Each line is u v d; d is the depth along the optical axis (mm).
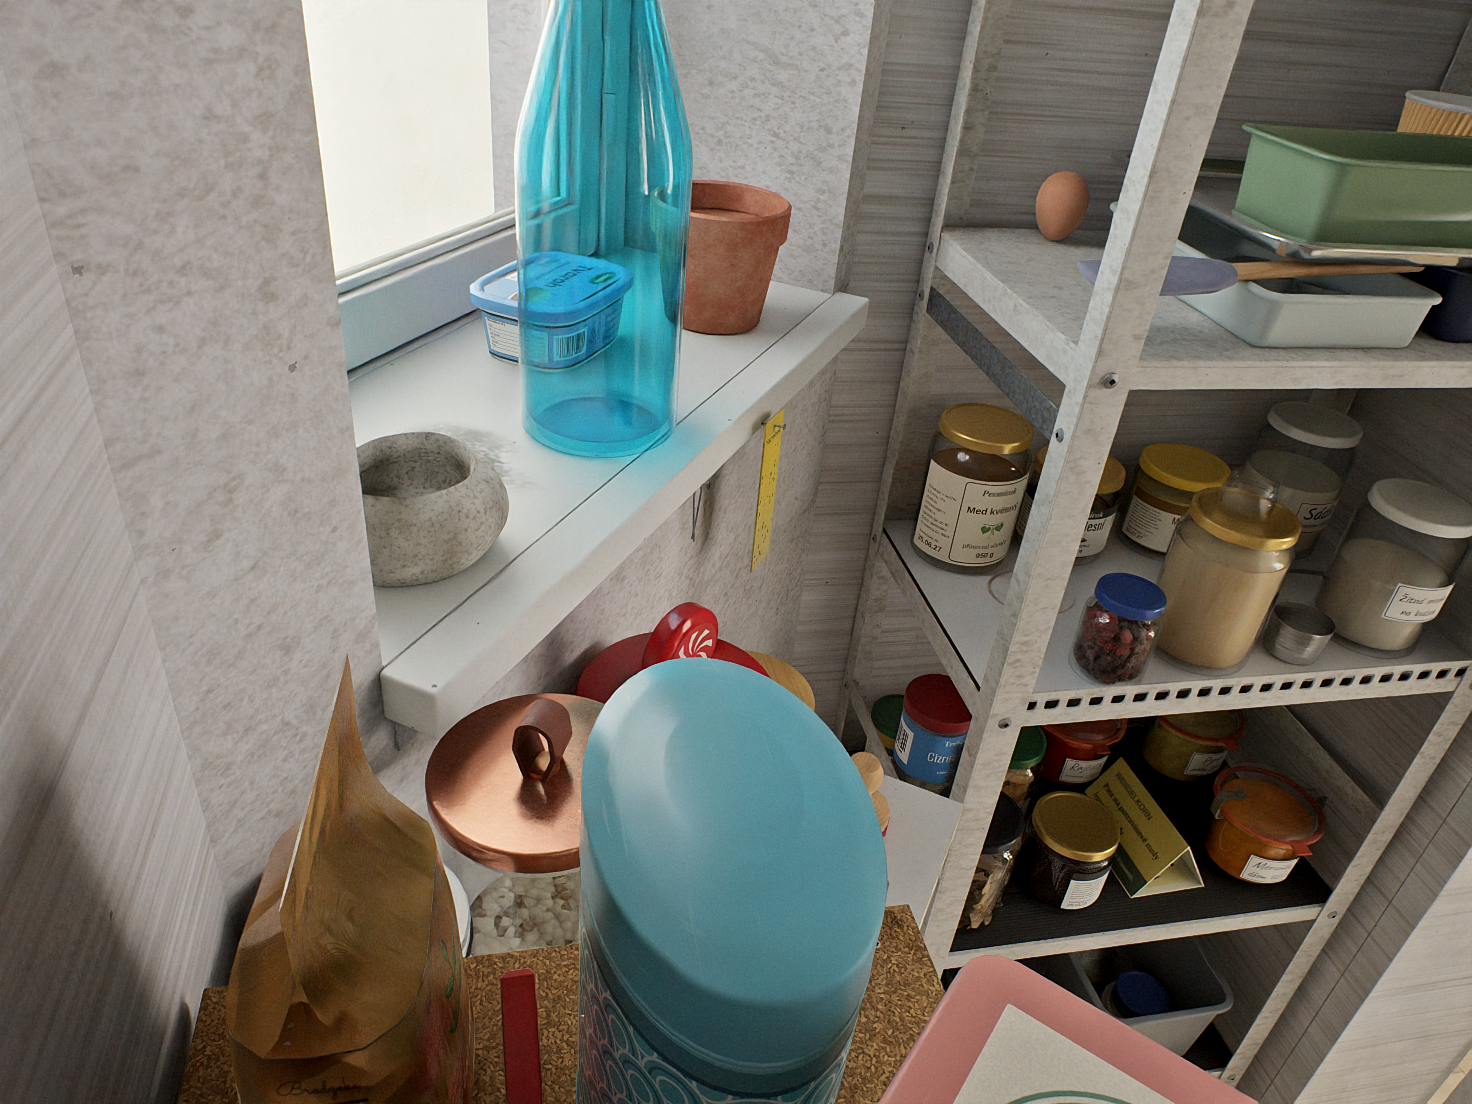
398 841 267
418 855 270
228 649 360
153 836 320
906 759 1044
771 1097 227
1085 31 851
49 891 246
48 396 257
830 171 844
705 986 211
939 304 901
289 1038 225
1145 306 657
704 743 259
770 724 267
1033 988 228
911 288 946
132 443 301
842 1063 246
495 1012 346
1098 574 1021
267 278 328
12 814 229
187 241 298
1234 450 1128
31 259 251
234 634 361
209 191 300
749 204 815
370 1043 232
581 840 256
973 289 839
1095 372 676
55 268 264
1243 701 896
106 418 291
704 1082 227
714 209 823
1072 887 1044
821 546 1086
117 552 299
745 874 227
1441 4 900
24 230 248
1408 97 865
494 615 484
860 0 775
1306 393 1105
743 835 235
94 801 275
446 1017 266
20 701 235
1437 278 760
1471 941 1102
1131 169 624
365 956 235
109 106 265
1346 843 1144
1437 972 1125
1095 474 723
